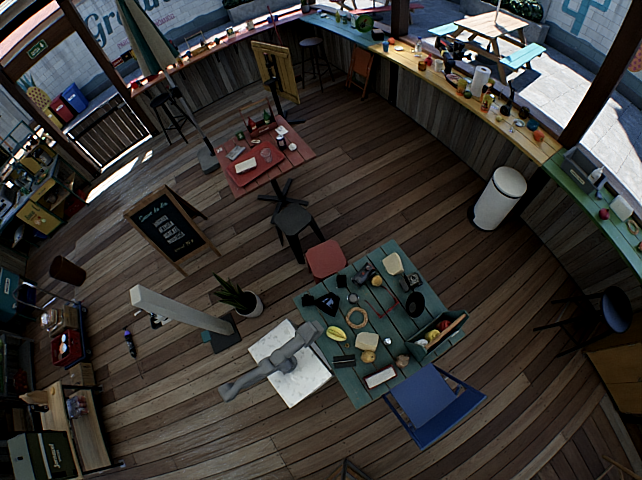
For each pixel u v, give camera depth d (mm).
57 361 1914
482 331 1826
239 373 1970
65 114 5339
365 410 1712
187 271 2497
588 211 1171
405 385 1375
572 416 1299
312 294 1453
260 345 1444
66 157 3071
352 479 1290
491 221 2067
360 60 3004
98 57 2387
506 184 1739
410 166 2689
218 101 3943
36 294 2729
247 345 2076
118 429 1780
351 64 3174
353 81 3420
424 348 964
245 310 2042
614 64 771
